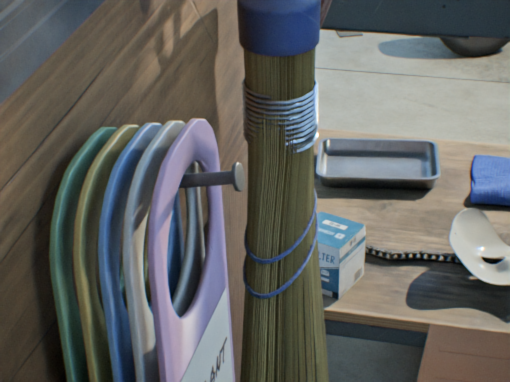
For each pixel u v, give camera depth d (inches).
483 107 117.43
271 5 19.19
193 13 18.17
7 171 12.24
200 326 14.54
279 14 19.15
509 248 76.39
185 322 13.88
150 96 16.54
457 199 83.15
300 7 19.23
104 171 13.30
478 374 54.83
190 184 13.41
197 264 15.23
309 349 22.78
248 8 19.34
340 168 87.29
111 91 14.99
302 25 19.37
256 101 20.11
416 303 72.19
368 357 82.75
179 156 13.11
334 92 121.41
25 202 12.76
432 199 83.17
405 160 88.15
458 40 126.44
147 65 16.27
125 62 15.39
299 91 20.06
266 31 19.34
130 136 14.05
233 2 20.46
